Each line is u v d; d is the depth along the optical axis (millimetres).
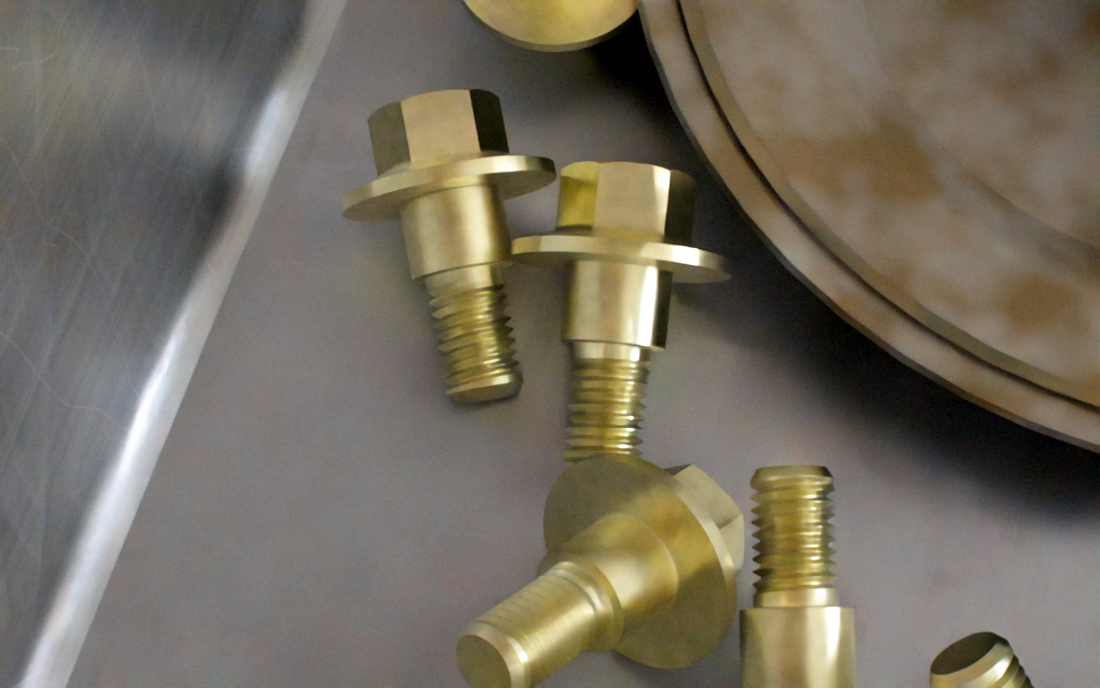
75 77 274
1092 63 342
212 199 334
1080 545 316
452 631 312
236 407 326
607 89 347
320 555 316
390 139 317
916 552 316
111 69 284
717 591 289
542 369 328
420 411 325
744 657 289
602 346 310
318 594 314
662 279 311
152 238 314
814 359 328
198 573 316
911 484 320
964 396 304
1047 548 316
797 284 333
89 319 299
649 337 310
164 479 321
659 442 323
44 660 309
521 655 274
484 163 306
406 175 306
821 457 322
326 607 313
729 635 311
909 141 331
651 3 331
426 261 315
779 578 288
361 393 326
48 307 284
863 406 325
